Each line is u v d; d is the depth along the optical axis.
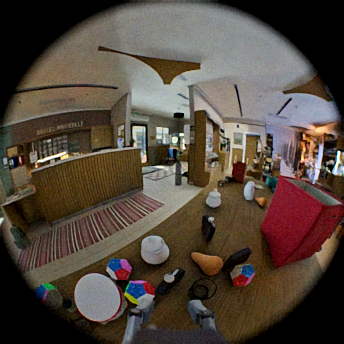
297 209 0.135
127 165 2.120
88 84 1.109
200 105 2.475
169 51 0.776
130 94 2.285
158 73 1.404
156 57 0.921
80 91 1.199
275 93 1.000
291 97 0.699
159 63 1.057
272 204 0.298
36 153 1.077
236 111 3.402
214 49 0.595
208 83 1.802
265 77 0.726
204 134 2.319
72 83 0.763
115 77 1.291
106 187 1.807
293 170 2.711
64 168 1.042
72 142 2.271
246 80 1.151
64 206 1.082
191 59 0.971
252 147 4.359
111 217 1.502
